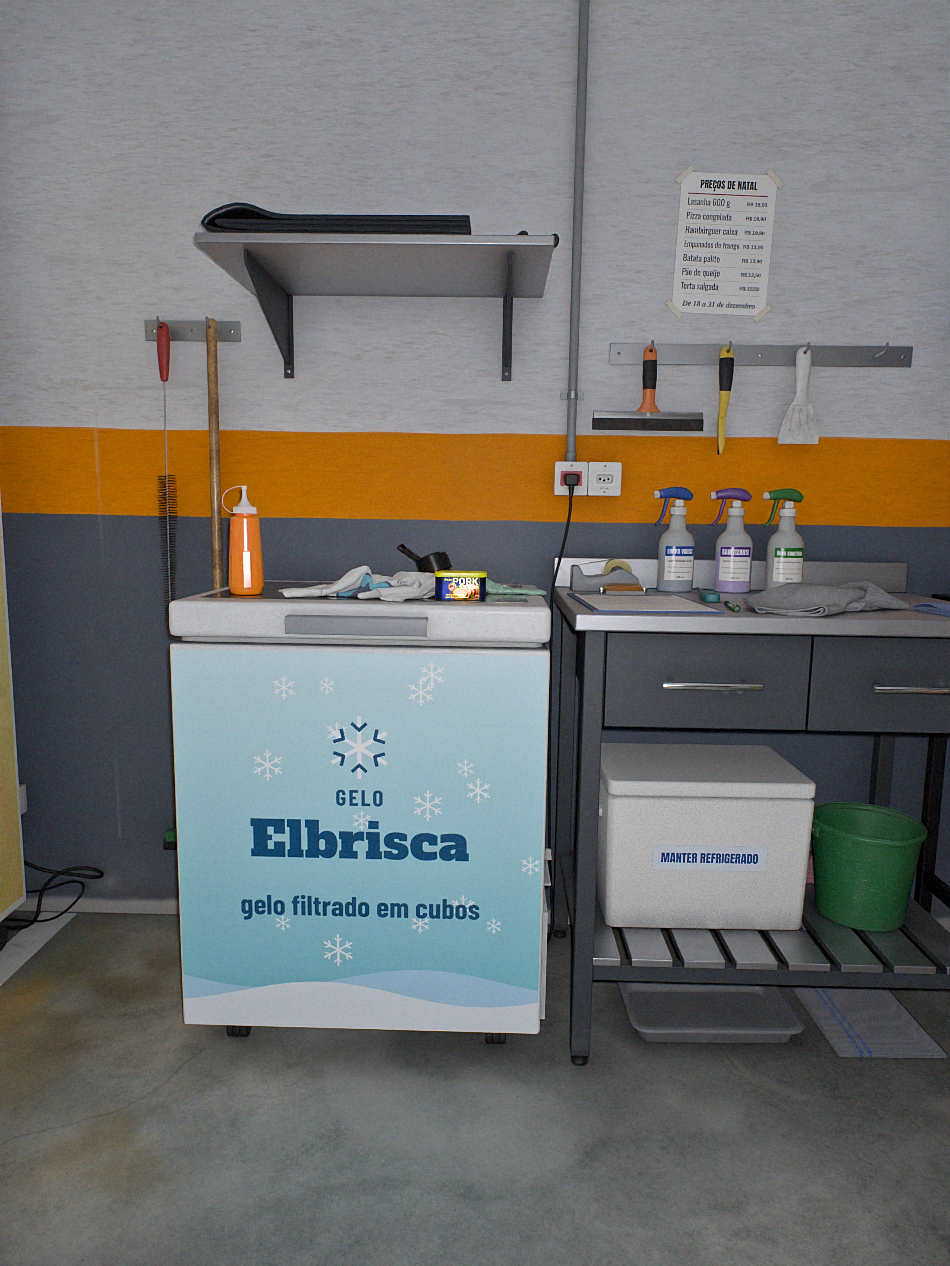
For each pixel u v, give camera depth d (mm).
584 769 1468
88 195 1871
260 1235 1175
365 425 1928
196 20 1816
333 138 1843
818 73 1802
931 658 1427
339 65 1822
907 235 1843
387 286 1802
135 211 1874
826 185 1833
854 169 1827
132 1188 1253
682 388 1900
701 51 1801
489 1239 1174
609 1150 1343
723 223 1848
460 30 1807
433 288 1812
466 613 1415
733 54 1801
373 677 1438
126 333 1911
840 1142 1368
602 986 1813
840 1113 1435
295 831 1480
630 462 1925
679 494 1842
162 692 2027
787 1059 1577
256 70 1827
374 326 1897
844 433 1905
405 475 1941
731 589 1855
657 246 1859
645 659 1438
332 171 1853
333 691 1443
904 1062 1573
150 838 2080
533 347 1895
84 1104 1429
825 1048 1611
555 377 1903
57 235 1885
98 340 1915
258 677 1443
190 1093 1460
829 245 1850
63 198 1874
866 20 1785
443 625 1419
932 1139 1377
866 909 1623
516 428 1921
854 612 1496
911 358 1876
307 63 1823
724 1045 1616
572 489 1877
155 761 2052
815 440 1871
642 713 1452
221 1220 1199
